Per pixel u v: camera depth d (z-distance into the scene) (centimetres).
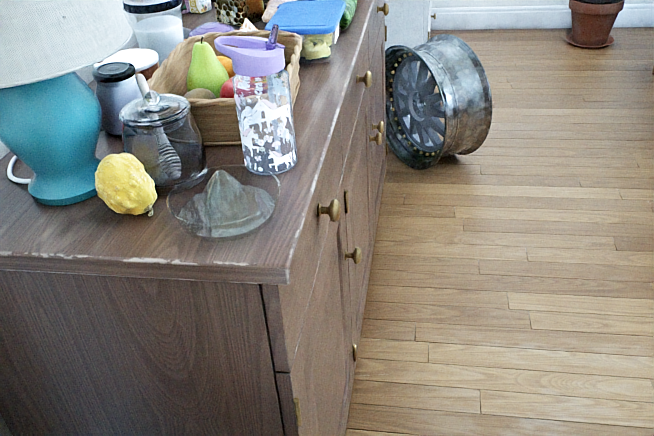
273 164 79.6
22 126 70.6
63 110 71.6
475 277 192.5
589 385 156.1
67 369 83.3
